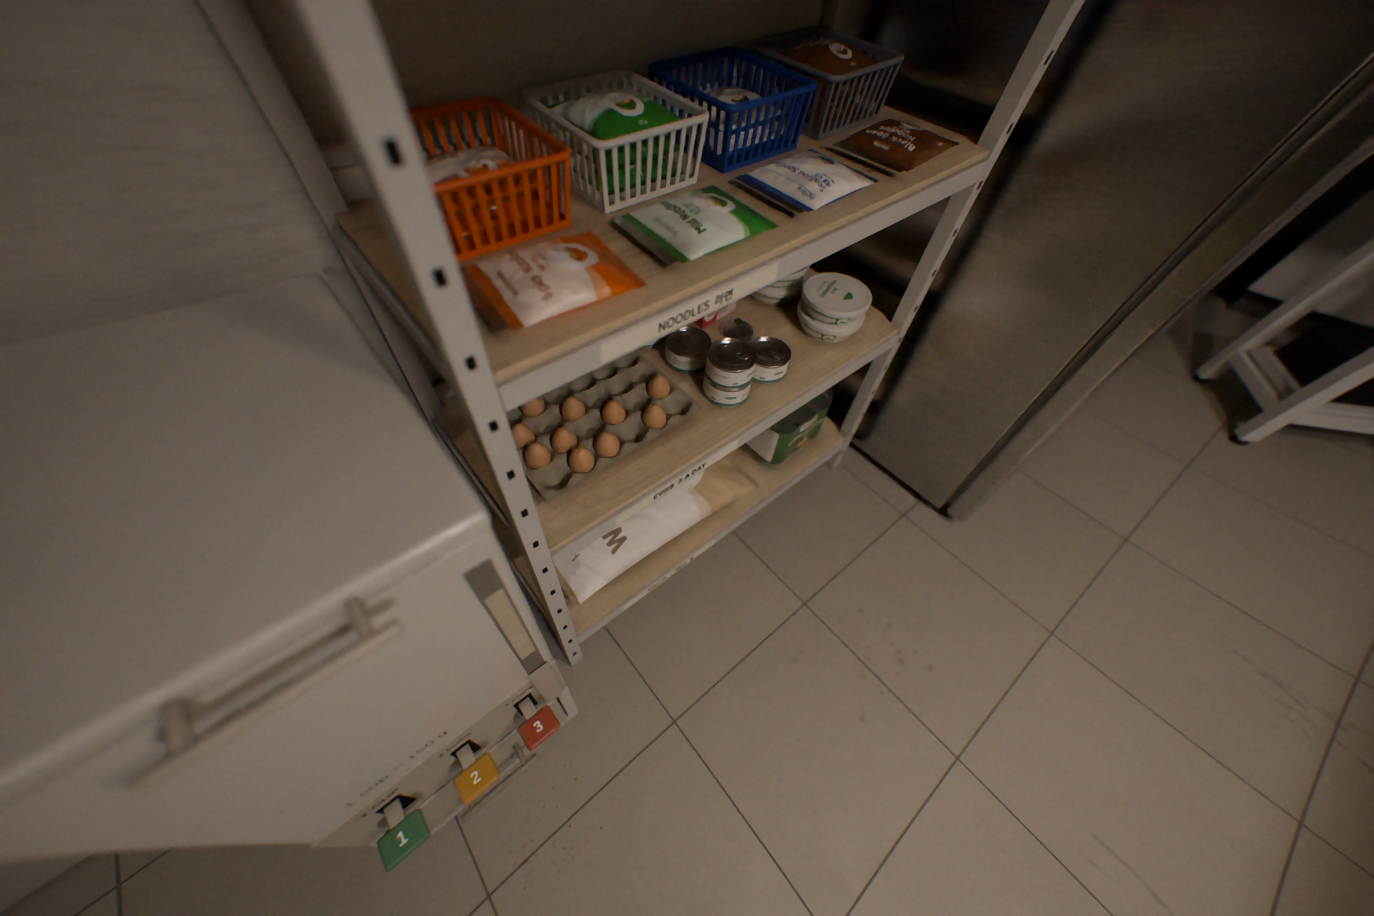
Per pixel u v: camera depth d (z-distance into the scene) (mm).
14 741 313
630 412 848
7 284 524
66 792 339
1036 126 834
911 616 1211
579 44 690
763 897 892
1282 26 652
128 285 567
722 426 884
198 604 360
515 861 903
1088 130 793
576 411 831
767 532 1331
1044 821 986
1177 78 715
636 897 883
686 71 770
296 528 397
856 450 1519
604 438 782
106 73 481
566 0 651
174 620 353
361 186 617
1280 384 1552
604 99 625
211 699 360
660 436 863
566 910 870
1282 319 1576
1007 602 1247
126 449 435
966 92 882
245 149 553
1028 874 938
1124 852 971
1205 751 1082
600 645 1132
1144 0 709
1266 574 1338
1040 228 890
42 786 326
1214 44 686
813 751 1028
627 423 842
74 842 372
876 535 1342
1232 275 2184
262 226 599
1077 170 822
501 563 486
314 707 441
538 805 951
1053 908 916
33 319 547
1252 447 1602
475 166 566
